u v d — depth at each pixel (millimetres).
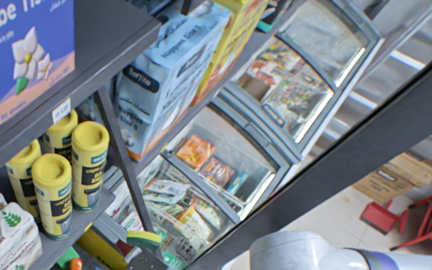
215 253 578
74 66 274
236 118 1331
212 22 506
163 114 577
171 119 650
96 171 491
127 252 493
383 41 1760
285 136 1366
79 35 298
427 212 2106
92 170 484
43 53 231
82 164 472
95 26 305
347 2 1747
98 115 639
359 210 2289
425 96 236
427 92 234
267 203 423
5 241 424
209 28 501
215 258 590
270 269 384
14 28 196
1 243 422
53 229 544
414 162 2076
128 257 467
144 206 671
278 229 432
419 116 247
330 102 1516
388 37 1813
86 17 309
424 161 2087
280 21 936
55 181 409
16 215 440
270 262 387
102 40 297
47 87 262
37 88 252
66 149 491
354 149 295
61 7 217
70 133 462
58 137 461
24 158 420
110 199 640
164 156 1176
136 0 514
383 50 1867
